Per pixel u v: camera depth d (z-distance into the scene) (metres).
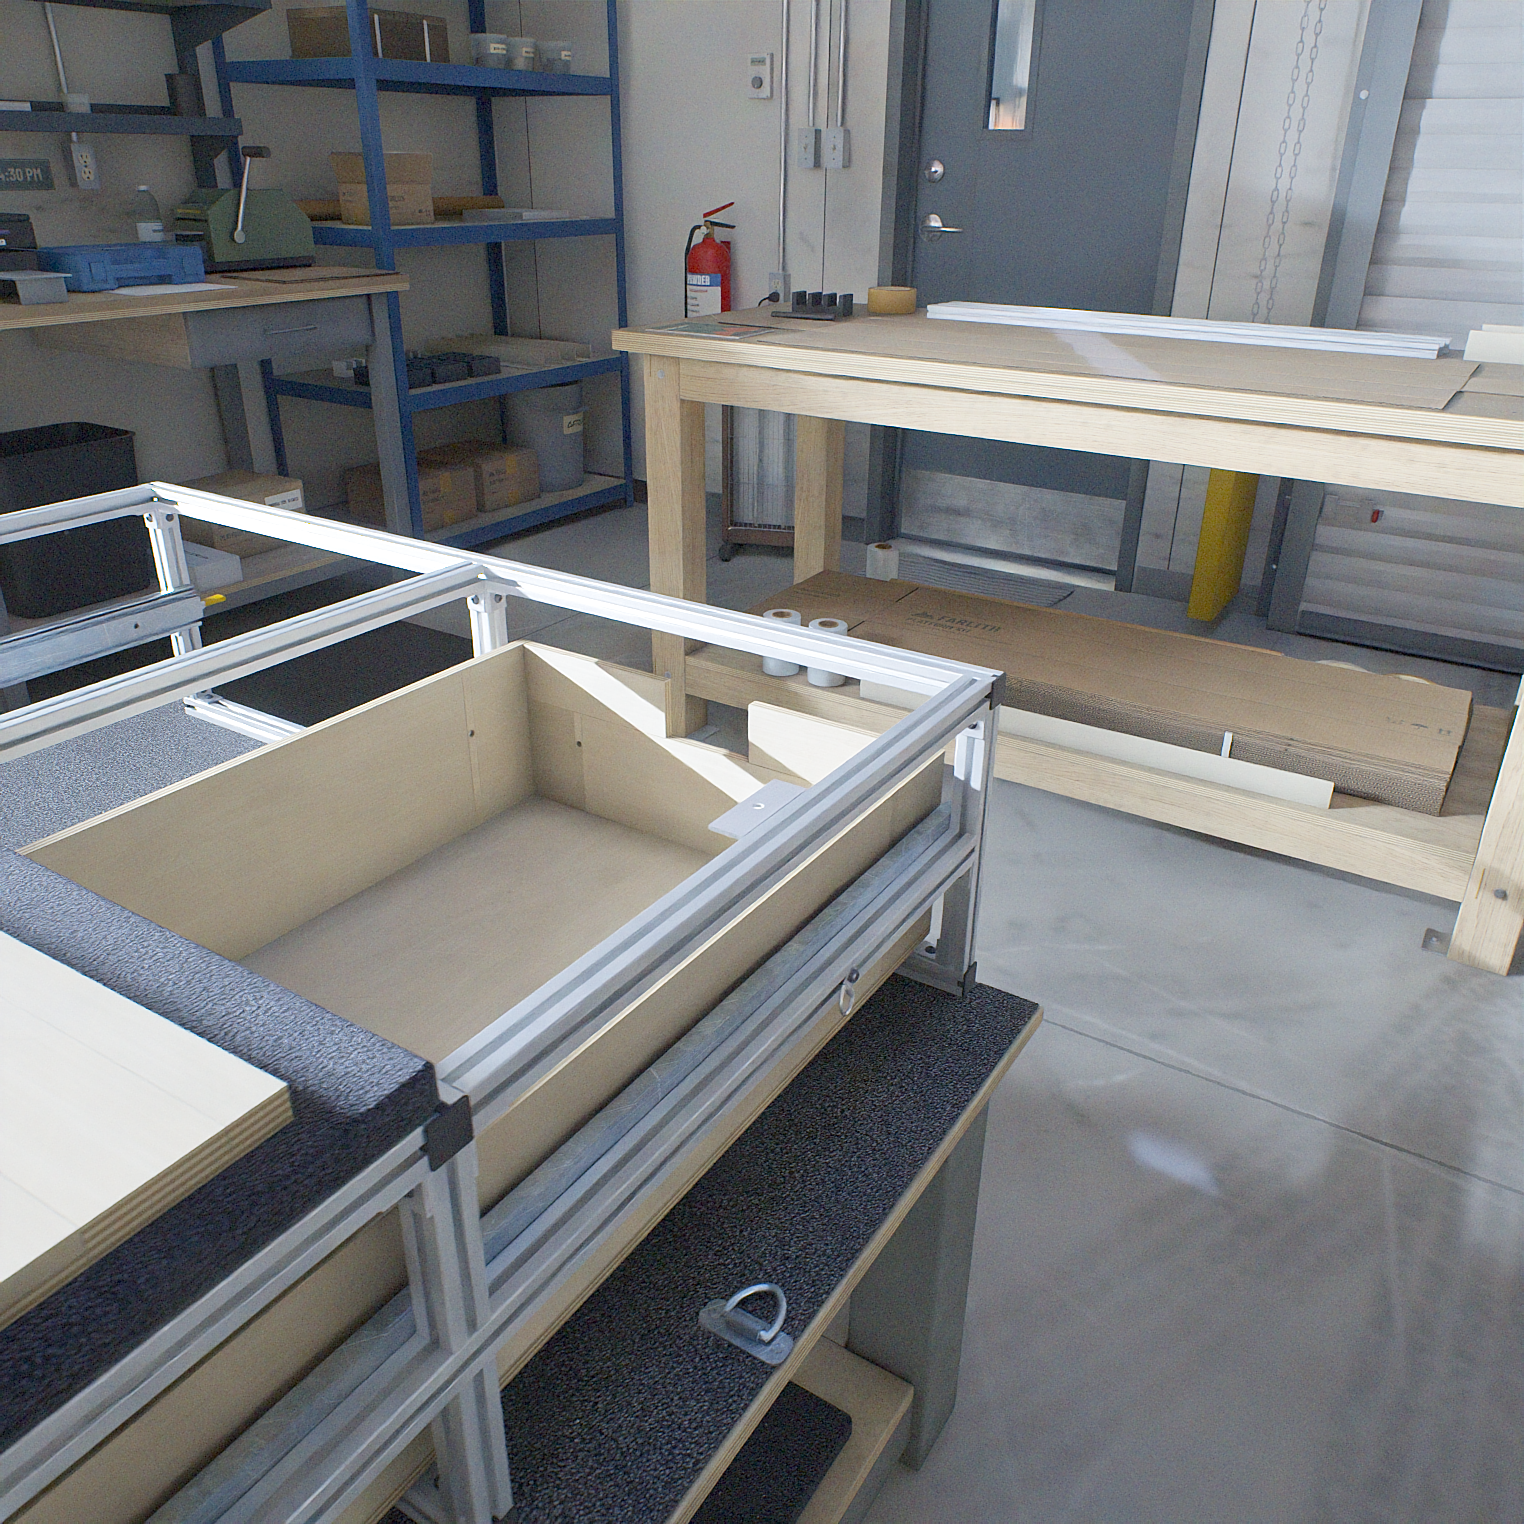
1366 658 3.350
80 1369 0.412
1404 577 3.338
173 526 1.547
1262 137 3.220
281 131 3.804
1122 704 2.358
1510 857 1.974
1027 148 3.641
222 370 3.750
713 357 2.389
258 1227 0.464
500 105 4.454
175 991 0.573
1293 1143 1.691
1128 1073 1.817
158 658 3.246
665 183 4.206
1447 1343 1.407
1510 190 2.935
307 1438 0.551
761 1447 1.124
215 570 3.128
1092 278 3.672
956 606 2.834
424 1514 0.679
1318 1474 1.265
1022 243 3.744
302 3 3.762
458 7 4.240
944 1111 0.984
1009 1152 1.669
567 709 1.281
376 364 3.389
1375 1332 1.419
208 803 1.008
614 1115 0.718
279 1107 0.490
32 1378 0.397
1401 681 2.457
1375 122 2.985
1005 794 2.609
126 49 3.368
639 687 1.215
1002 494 4.061
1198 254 3.399
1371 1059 1.851
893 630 2.686
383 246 3.468
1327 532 3.403
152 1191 0.447
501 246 4.590
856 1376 1.218
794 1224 0.879
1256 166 3.251
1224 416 1.929
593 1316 0.807
